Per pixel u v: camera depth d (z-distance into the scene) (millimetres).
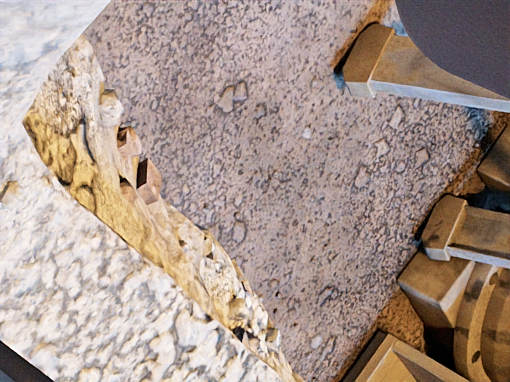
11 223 266
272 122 1855
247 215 1893
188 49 1691
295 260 2008
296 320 2067
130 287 298
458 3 123
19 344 280
